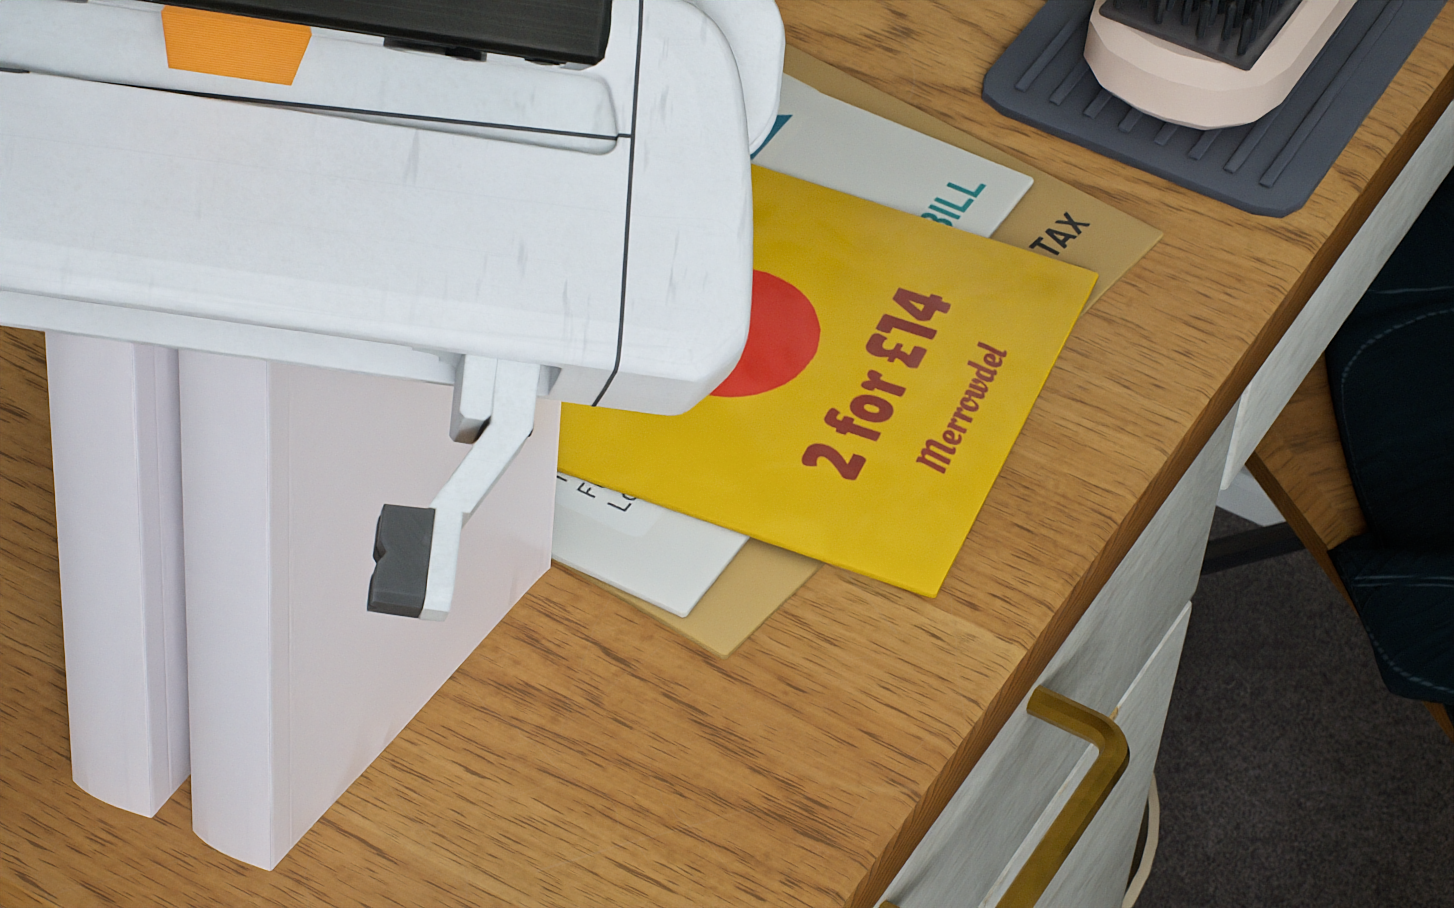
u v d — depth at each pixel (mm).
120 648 884
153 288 662
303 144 672
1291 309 1118
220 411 814
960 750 965
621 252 677
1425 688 1384
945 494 1022
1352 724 2015
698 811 939
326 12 616
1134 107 1158
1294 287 1112
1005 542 1019
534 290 673
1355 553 1427
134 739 905
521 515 965
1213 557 1806
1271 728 2008
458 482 671
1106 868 1277
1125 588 1123
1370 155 1159
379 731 938
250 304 664
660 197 681
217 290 663
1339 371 1514
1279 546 1820
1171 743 1994
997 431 1042
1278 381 1206
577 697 964
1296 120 1162
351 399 844
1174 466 1058
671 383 681
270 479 824
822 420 1040
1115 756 1051
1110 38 1147
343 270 667
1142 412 1063
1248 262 1116
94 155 665
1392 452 1483
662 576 993
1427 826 1965
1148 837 1584
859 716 967
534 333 672
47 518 996
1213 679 2032
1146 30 1142
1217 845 1944
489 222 674
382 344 696
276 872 914
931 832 1024
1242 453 1201
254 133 671
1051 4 1197
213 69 660
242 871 913
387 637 918
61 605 973
